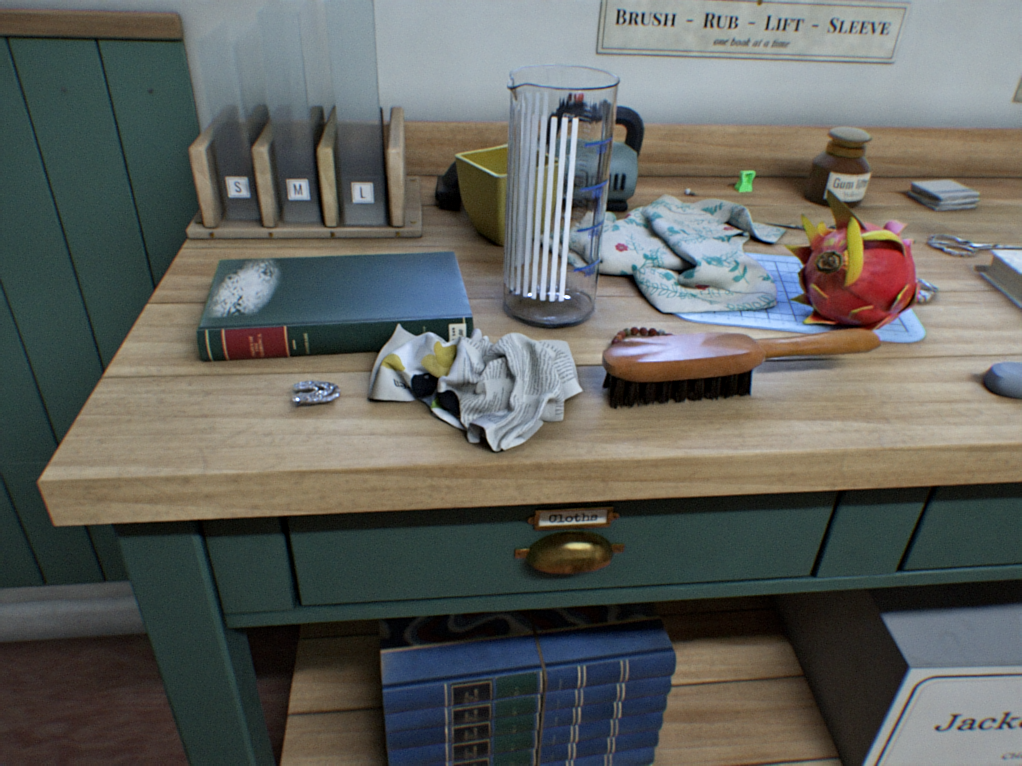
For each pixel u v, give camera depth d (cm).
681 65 105.1
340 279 71.0
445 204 94.6
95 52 95.3
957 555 71.5
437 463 54.1
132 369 62.5
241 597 64.1
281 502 54.1
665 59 104.5
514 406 55.2
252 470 52.7
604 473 56.0
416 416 58.7
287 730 116.7
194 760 73.6
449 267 74.2
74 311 113.2
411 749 101.7
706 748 117.1
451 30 99.5
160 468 52.4
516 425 56.3
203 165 80.4
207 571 61.3
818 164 100.5
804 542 68.2
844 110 111.1
